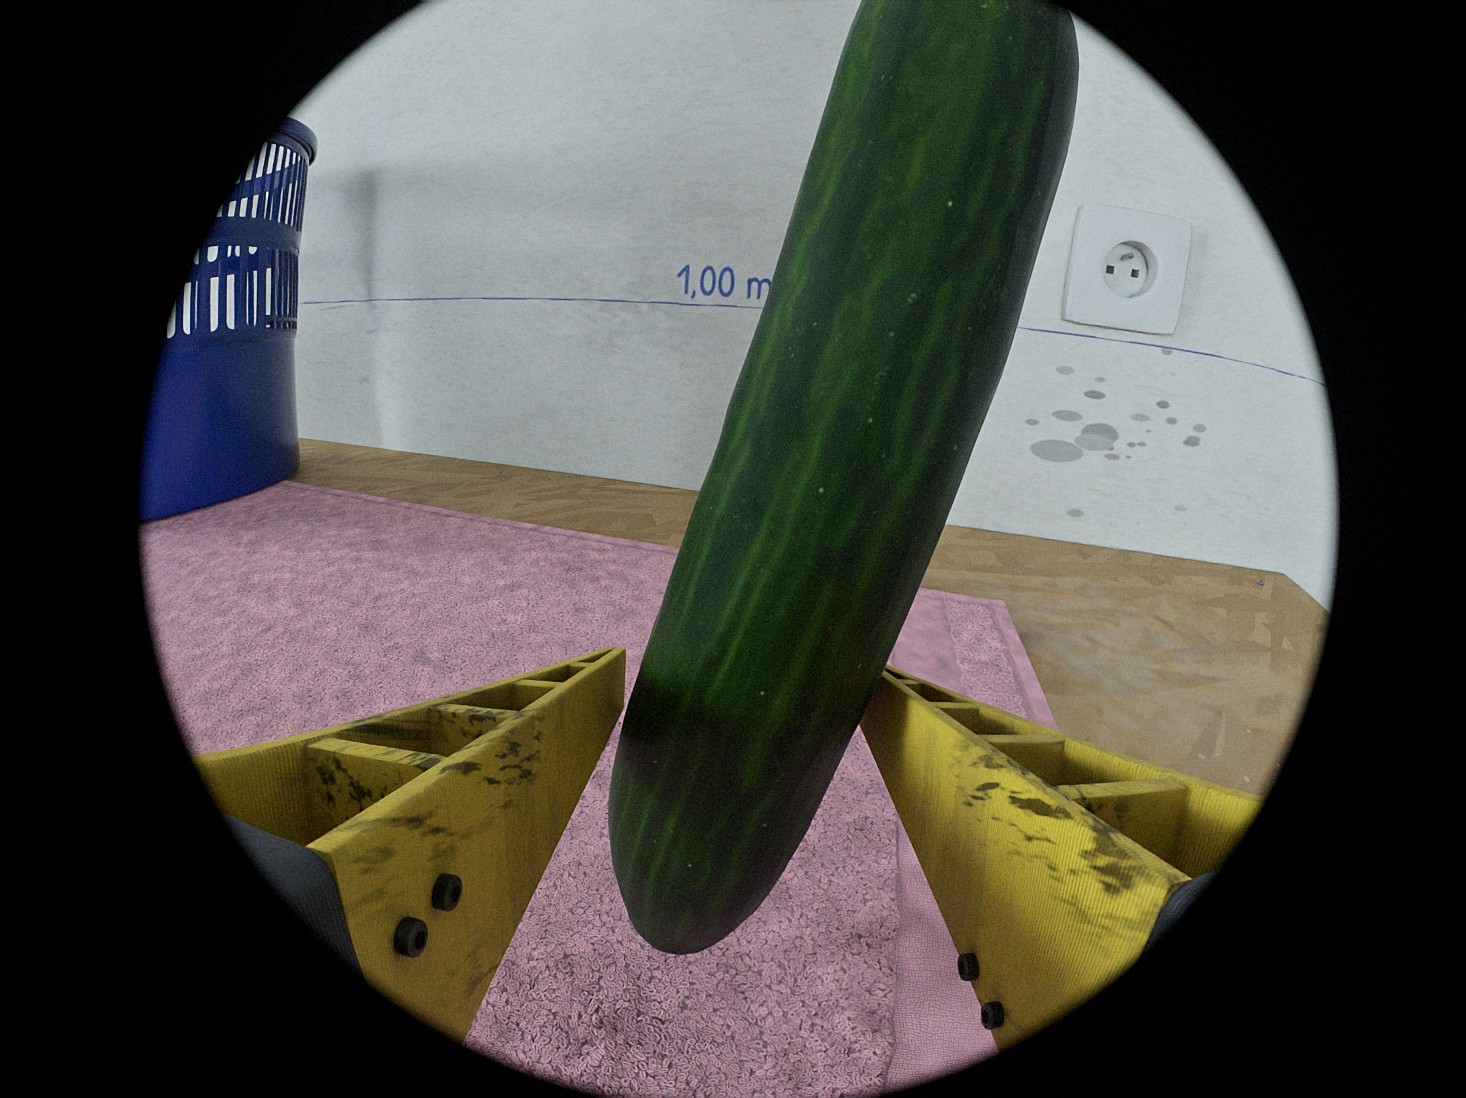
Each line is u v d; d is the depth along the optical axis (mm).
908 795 67
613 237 425
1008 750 52
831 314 64
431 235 464
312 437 585
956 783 53
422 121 430
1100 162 322
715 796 72
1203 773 172
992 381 65
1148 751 186
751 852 74
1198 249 320
